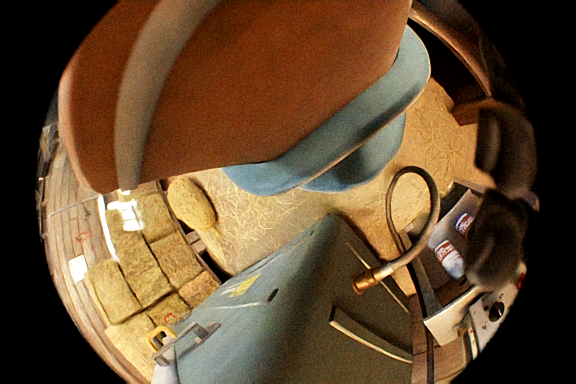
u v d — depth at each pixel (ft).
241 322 0.521
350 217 1.916
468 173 0.949
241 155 0.329
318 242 1.010
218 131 0.187
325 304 0.540
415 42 0.183
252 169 0.568
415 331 0.861
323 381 0.189
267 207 2.471
